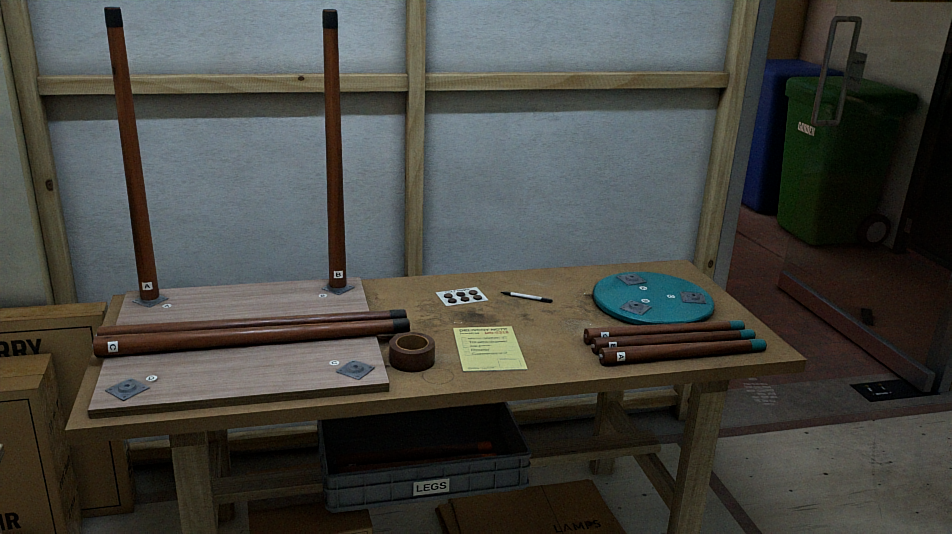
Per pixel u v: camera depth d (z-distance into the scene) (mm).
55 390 2212
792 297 4044
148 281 2060
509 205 2602
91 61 2163
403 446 2280
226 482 2131
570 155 2582
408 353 1850
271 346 1910
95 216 2323
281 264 2506
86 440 1642
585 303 2231
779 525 2523
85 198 2297
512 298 2242
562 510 2495
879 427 3032
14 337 2173
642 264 2492
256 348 1899
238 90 2234
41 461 2129
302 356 1873
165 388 1731
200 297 2129
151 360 1833
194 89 2207
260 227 2445
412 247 2506
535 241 2674
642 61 2513
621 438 2373
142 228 2006
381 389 1786
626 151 2620
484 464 2079
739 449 2875
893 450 2903
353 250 2542
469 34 2360
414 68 2293
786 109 4867
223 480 2138
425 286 2292
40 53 2128
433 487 2063
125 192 2316
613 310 2147
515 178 2570
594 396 2979
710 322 2088
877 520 2560
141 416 1674
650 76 2491
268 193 2410
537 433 2918
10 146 2074
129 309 2053
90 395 1737
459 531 2408
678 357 1966
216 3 2176
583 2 2399
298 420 1735
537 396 1852
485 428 2373
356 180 2455
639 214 2722
